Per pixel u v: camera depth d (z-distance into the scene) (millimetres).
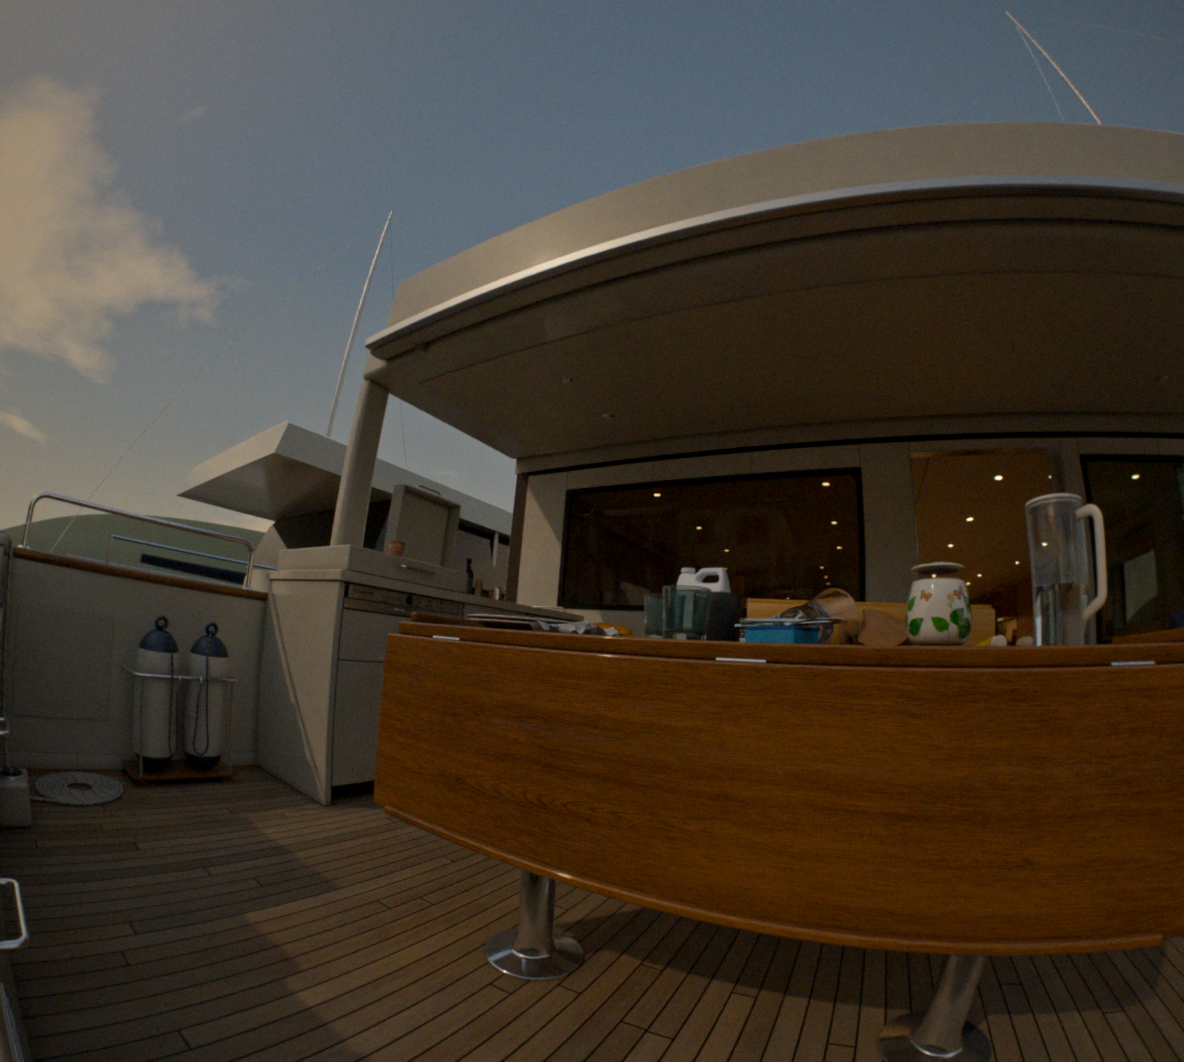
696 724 673
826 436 2830
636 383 2660
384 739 967
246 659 2011
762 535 5071
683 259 1749
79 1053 303
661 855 654
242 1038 497
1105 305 1228
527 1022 705
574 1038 668
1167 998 347
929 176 1341
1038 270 1242
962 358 1902
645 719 711
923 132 1354
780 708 621
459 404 3049
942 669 527
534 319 2161
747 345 2178
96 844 891
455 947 935
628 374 2573
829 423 2830
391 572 2017
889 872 501
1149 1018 333
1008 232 1152
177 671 1575
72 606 1345
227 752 1885
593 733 746
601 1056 622
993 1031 507
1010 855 427
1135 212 821
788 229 1495
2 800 743
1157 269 936
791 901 552
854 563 6042
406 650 979
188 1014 499
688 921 1123
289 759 1845
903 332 1841
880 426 2666
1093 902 347
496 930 1033
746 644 688
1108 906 333
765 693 635
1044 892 389
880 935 475
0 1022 104
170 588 1712
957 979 526
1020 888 408
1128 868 333
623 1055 625
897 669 556
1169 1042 252
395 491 2832
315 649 1833
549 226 2267
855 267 1551
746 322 2006
